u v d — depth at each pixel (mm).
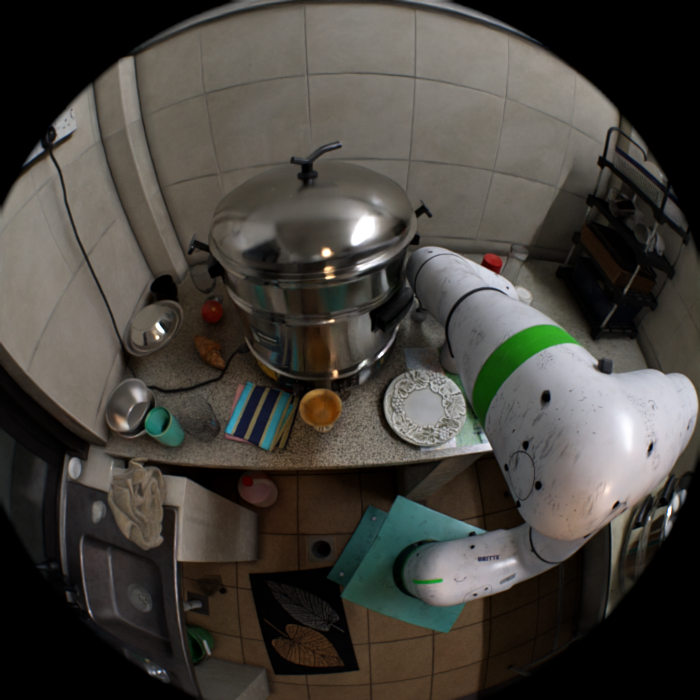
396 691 705
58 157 350
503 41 373
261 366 781
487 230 1038
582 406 150
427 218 1009
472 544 434
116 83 356
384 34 449
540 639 743
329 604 1056
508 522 1230
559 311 957
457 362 313
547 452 155
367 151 802
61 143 332
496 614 939
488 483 1362
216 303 898
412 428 713
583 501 124
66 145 359
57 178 387
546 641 715
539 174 802
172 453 693
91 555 553
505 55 427
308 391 754
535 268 1097
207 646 737
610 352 846
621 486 114
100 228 656
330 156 814
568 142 650
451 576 386
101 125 466
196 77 512
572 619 753
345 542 1238
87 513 597
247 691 522
